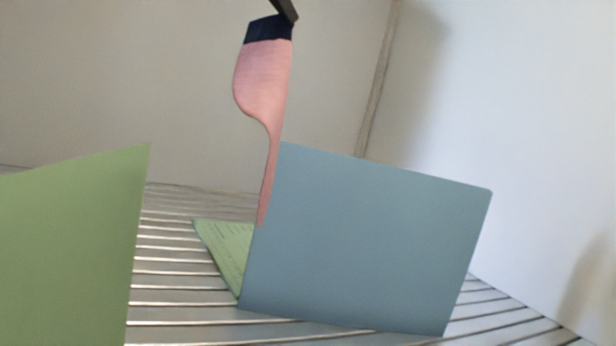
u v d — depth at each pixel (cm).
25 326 20.3
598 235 72.2
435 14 116.4
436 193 58.6
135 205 32.9
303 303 59.9
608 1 72.8
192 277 65.1
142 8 98.1
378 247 59.3
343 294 60.2
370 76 133.6
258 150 122.7
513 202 90.3
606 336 67.2
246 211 106.6
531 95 88.7
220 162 118.3
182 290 61.3
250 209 109.2
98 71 97.3
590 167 75.3
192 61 107.5
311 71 123.8
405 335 62.0
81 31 92.9
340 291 60.1
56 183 21.4
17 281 19.1
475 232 60.5
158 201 97.0
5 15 83.4
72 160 22.7
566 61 81.4
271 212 56.8
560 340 68.8
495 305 80.8
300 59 121.2
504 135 94.2
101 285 29.5
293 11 43.3
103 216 27.8
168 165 111.8
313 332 57.6
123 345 36.3
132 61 100.5
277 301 59.4
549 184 83.1
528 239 85.8
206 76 110.2
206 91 111.3
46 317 22.5
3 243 17.6
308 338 56.2
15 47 86.5
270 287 58.9
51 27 89.3
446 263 61.0
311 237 58.0
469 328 68.3
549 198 82.7
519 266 86.8
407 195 58.3
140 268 63.2
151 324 50.2
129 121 104.1
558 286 78.0
